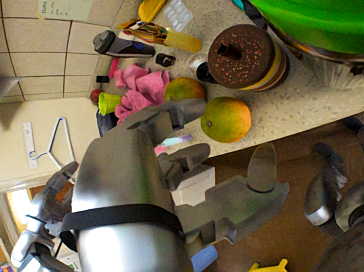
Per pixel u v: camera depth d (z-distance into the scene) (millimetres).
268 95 211
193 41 261
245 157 1202
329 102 153
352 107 134
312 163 835
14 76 461
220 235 66
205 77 235
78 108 800
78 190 51
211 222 58
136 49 344
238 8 205
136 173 57
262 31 132
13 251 139
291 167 941
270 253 1097
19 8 244
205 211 63
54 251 1439
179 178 143
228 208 62
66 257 1409
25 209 2530
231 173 1324
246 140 251
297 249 915
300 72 171
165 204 55
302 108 179
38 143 623
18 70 446
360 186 224
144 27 198
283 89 193
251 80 154
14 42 332
